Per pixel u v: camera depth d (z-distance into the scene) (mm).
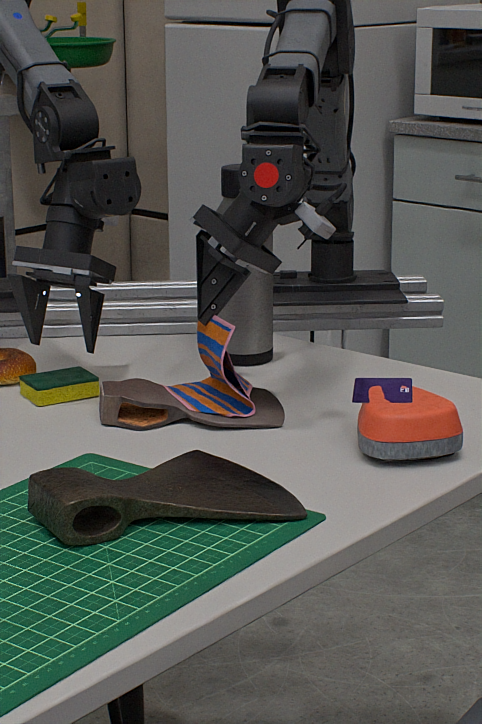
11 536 1252
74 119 1580
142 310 1903
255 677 2480
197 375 1732
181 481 1337
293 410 1598
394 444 1407
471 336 3277
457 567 2915
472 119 3291
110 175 1541
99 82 4443
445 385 1686
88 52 3909
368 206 3339
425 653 2561
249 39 3290
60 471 1280
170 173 3568
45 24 4237
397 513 1305
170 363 1783
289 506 1298
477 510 3210
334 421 1560
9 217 3591
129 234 4670
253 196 1460
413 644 2594
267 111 1511
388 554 2980
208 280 1570
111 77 4477
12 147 4232
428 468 1417
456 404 1616
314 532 1264
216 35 3358
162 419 1546
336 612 2721
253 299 1744
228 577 1170
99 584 1156
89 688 1006
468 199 3199
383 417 1409
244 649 2579
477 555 2972
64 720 991
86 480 1263
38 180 4332
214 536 1250
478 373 3287
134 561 1199
